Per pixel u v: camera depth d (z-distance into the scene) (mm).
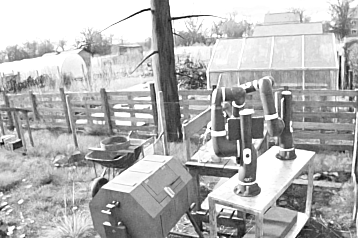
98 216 2120
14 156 6022
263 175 2467
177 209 2189
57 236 3140
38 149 6090
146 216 1912
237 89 2147
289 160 2696
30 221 3525
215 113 2188
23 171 5165
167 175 2254
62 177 4812
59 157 5536
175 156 5241
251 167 2155
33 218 3622
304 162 2614
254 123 2133
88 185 4169
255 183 2194
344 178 3827
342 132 5533
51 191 4340
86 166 5160
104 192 2021
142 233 1972
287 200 3580
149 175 2151
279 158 2742
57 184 4599
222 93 2156
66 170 5090
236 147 2199
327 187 3726
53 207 3890
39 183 4656
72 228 3341
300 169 2513
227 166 2782
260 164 2685
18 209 3843
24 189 4436
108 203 2034
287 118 2667
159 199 2039
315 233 2879
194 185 3031
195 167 2905
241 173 2183
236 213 2985
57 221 3540
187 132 2887
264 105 2539
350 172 4001
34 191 4388
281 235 2599
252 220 3270
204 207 3164
